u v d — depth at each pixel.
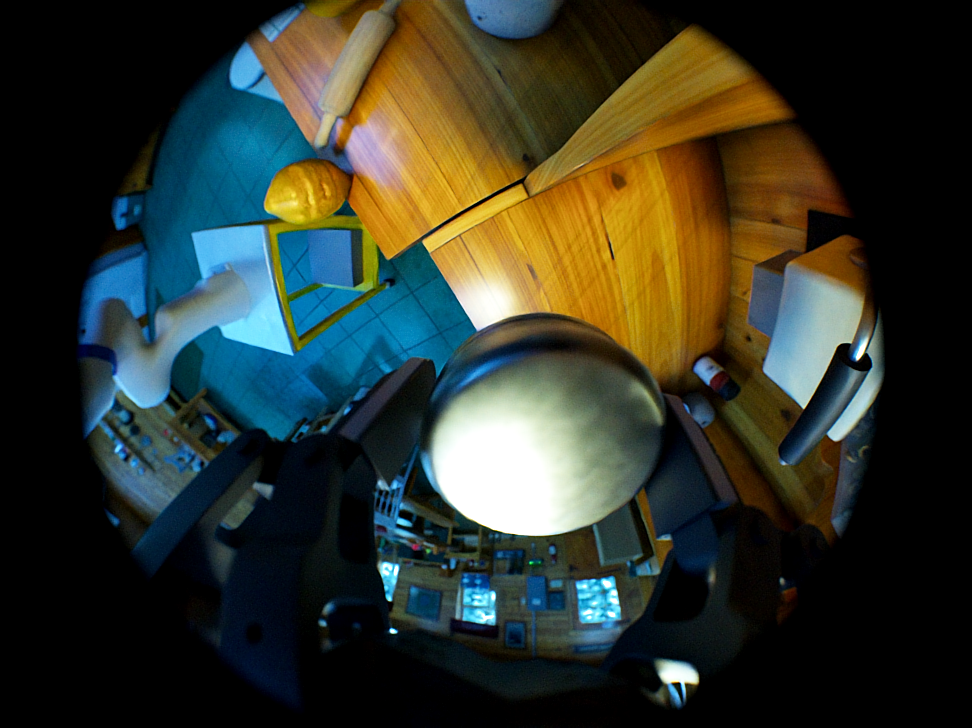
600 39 0.092
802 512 0.116
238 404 2.252
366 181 0.220
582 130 0.086
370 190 0.228
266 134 0.621
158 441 1.935
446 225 0.255
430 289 1.203
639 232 0.233
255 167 0.727
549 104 0.158
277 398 1.991
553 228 0.247
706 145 0.141
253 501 3.356
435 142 0.194
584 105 0.152
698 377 0.362
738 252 0.201
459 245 0.269
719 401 0.365
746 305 0.224
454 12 0.084
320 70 0.118
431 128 0.183
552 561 3.161
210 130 0.478
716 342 0.310
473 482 0.050
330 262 0.822
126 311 0.133
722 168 0.151
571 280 0.285
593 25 0.080
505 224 0.250
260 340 0.516
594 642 1.733
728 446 0.317
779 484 0.182
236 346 1.583
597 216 0.231
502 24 0.086
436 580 3.688
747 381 0.263
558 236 0.252
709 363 0.306
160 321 0.214
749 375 0.255
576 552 3.100
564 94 0.147
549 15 0.070
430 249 0.274
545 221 0.243
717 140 0.130
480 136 0.188
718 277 0.243
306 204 0.167
